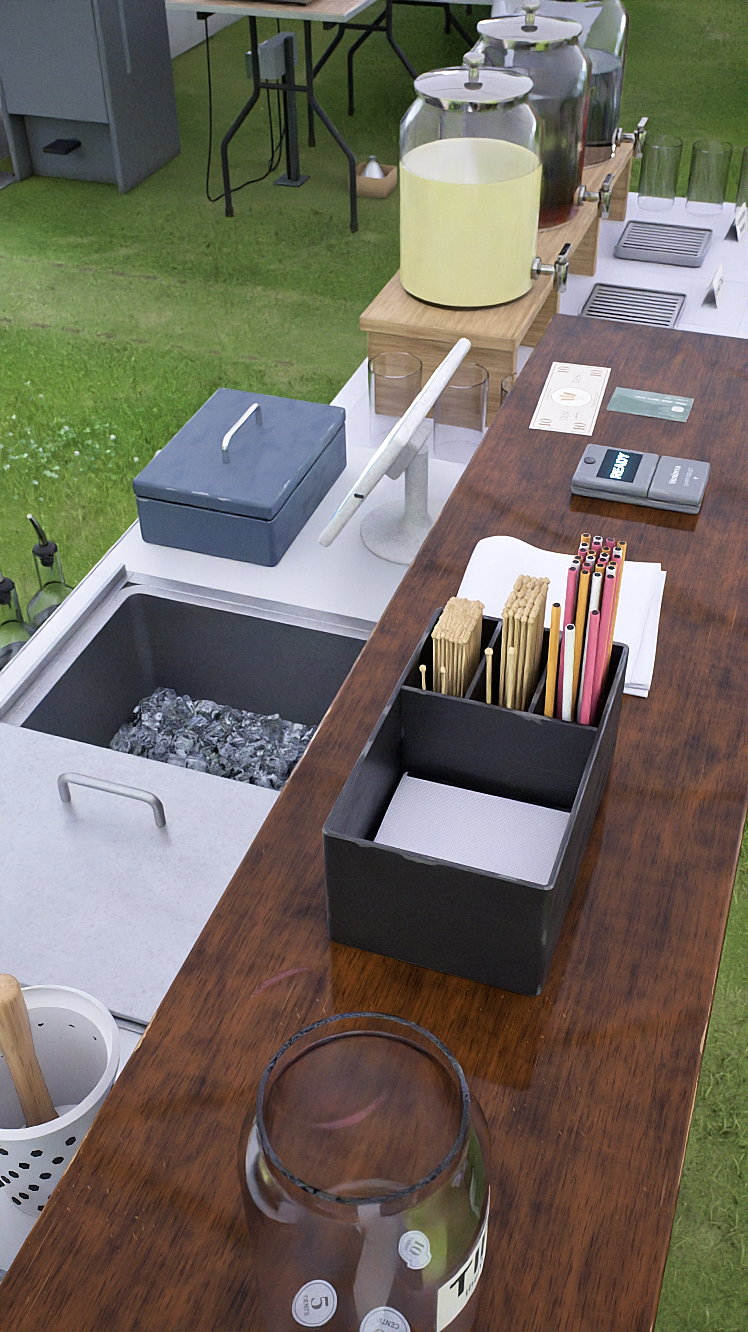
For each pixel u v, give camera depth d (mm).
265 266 4374
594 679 868
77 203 4850
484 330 1876
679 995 810
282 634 1459
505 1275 676
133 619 1512
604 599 824
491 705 865
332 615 1454
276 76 4670
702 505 1243
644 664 1047
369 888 795
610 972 824
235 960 834
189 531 1539
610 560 851
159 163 5108
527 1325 656
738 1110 1925
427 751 909
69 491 3262
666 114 5590
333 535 1466
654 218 2637
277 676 1503
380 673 1055
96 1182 718
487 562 1135
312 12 3990
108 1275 678
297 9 4013
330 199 4853
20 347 3919
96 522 3171
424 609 1121
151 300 4172
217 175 5068
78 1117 834
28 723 1334
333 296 4179
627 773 962
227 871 1151
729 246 2520
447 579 1155
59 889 1137
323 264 4381
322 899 873
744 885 2260
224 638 1494
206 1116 749
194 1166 725
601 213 2176
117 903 1124
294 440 1590
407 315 1918
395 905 797
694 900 868
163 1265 682
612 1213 701
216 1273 679
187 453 1568
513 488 1271
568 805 895
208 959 835
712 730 998
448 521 1227
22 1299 669
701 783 954
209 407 1657
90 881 1144
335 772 967
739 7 7021
